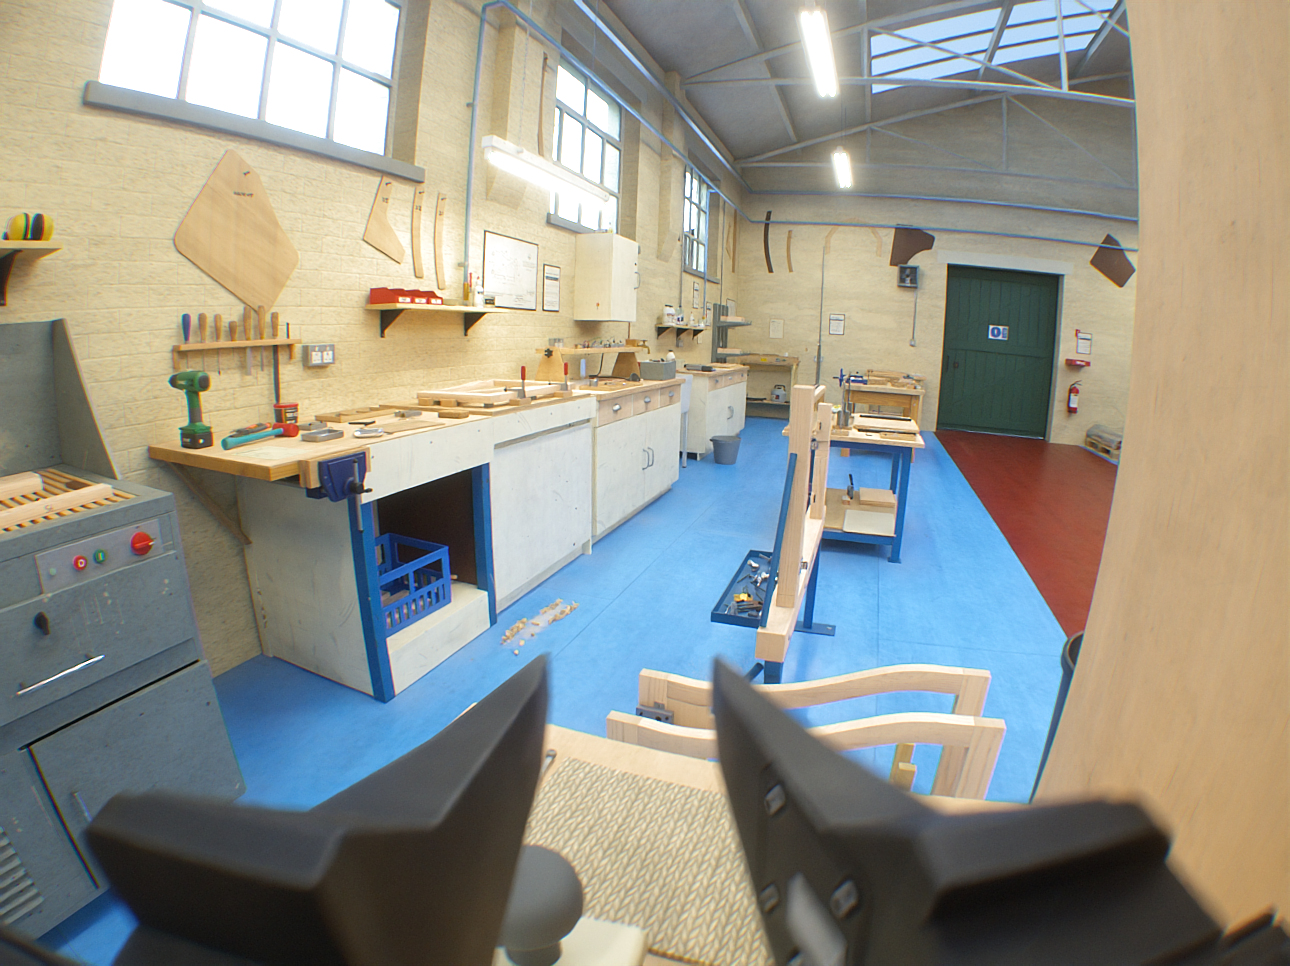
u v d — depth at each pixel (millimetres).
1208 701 252
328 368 2372
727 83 5652
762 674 2275
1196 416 307
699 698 1383
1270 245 221
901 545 3819
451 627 2269
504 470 2563
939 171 8476
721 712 106
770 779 82
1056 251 8185
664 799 415
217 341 1795
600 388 3579
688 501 4716
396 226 2639
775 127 8079
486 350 3501
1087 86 7477
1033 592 3043
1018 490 5439
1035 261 8308
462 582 2578
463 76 2873
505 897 83
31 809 704
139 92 1292
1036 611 2804
